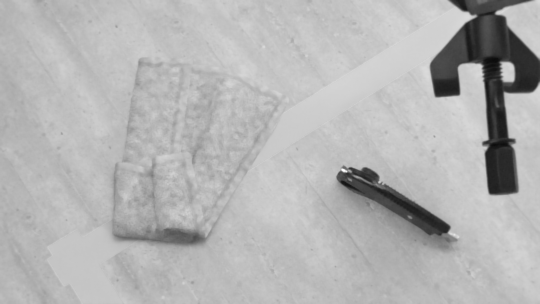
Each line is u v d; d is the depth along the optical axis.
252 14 1.296
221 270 1.173
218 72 1.260
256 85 1.255
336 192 1.208
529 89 0.935
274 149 1.228
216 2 1.303
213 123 1.215
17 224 1.194
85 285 1.167
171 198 1.171
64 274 1.171
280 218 1.196
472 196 1.206
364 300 1.160
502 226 1.192
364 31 1.287
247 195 1.207
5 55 1.276
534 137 1.234
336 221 1.195
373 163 1.221
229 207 1.201
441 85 0.922
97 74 1.266
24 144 1.231
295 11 1.298
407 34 1.286
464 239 1.186
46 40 1.283
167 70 1.258
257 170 1.218
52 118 1.244
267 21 1.293
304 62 1.271
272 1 1.303
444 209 1.200
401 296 1.162
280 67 1.269
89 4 1.302
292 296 1.162
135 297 1.162
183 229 1.159
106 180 1.214
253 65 1.270
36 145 1.231
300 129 1.238
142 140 1.224
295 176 1.215
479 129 1.238
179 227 1.157
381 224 1.193
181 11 1.298
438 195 1.206
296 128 1.238
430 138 1.233
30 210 1.200
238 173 1.213
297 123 1.241
